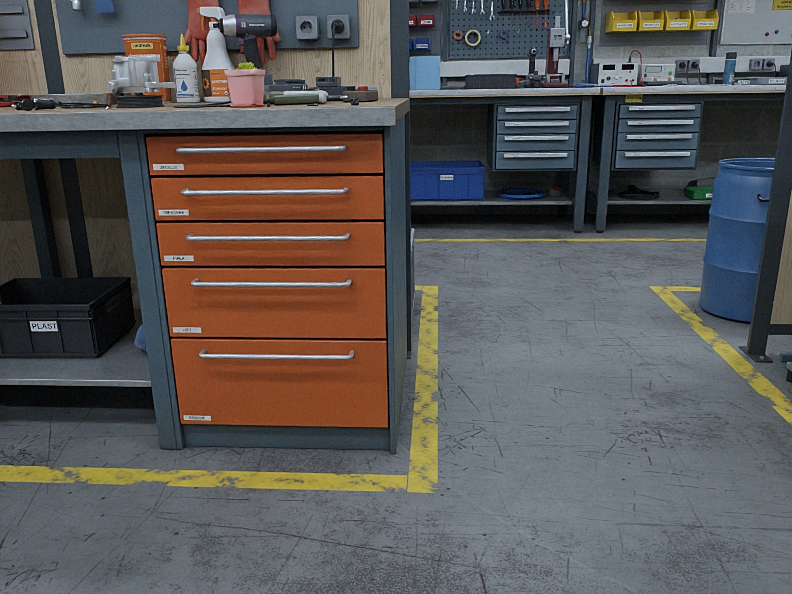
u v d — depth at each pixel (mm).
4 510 1594
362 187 1594
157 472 1742
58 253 2463
